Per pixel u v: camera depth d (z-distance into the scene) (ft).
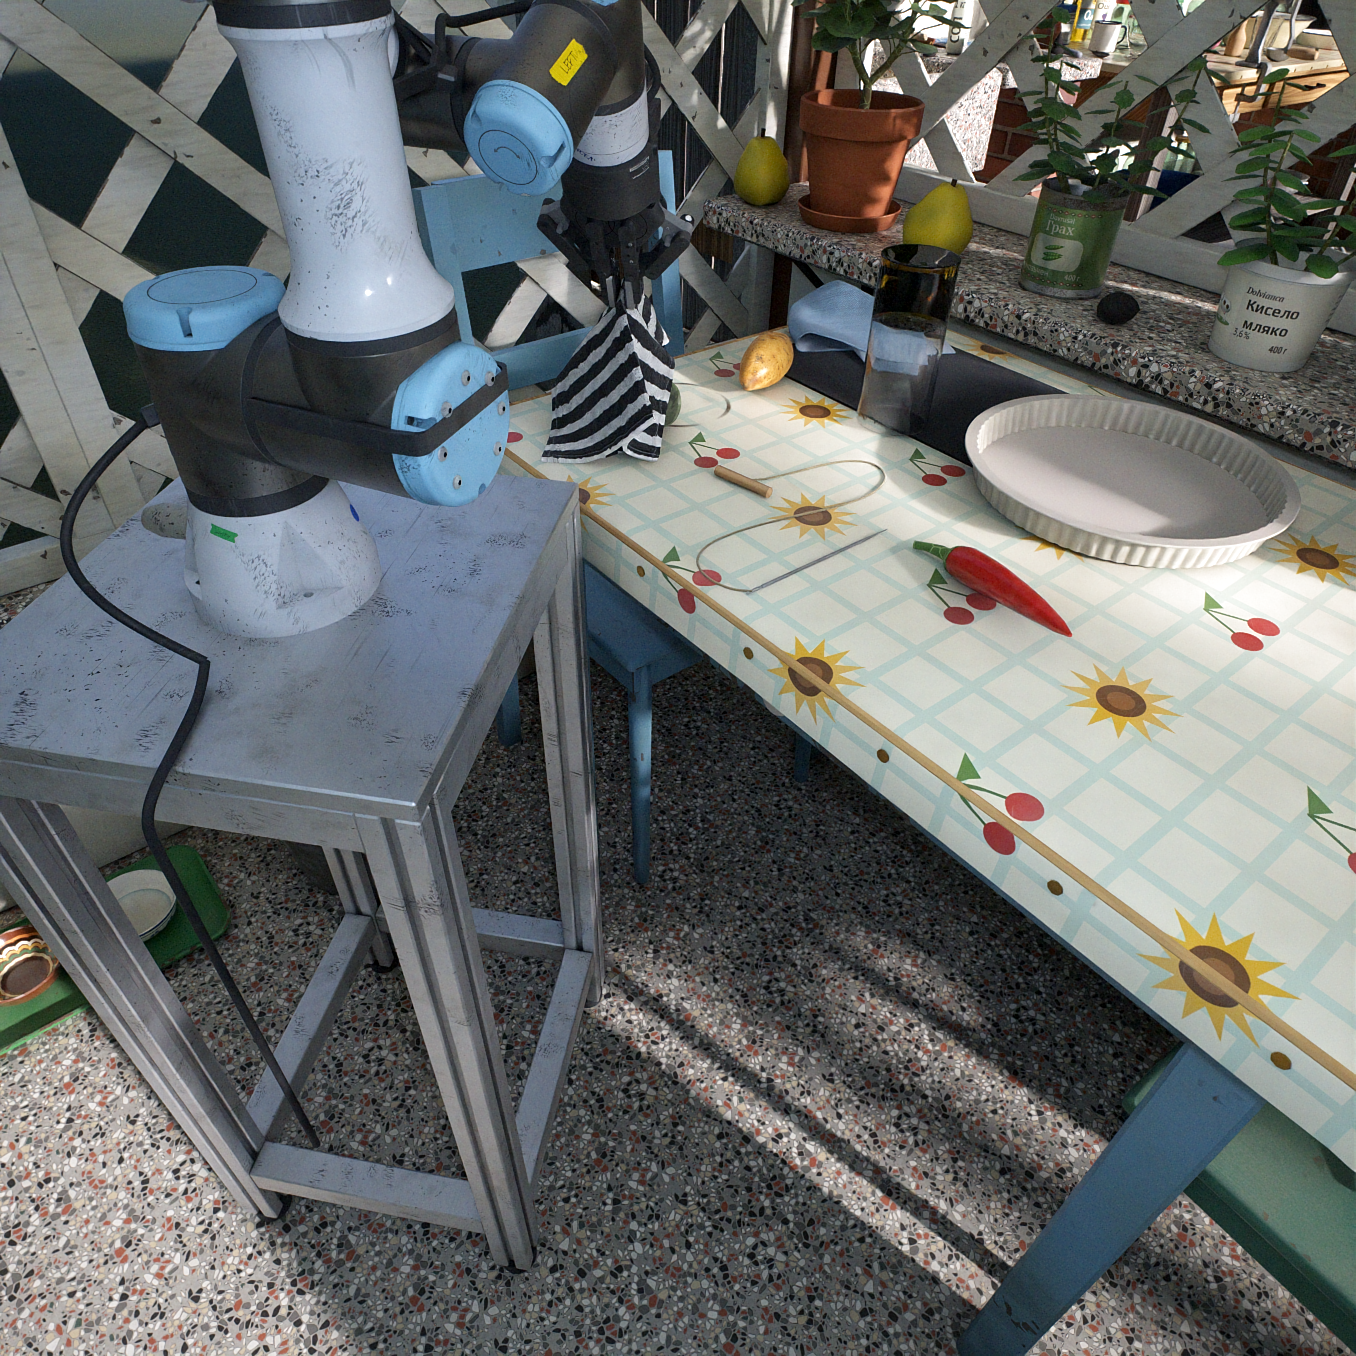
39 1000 4.096
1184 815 1.833
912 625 2.283
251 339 1.681
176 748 1.746
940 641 2.237
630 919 4.506
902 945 4.426
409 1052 3.972
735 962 4.339
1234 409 3.145
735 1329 3.229
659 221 2.400
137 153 3.375
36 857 2.055
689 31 4.445
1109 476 2.849
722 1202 3.545
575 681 2.884
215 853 4.749
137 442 3.878
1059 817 1.823
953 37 8.727
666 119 6.964
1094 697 2.095
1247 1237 2.295
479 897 4.583
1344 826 1.818
